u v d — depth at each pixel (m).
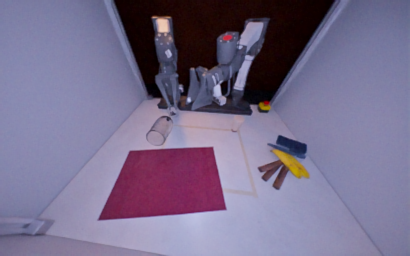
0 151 0.288
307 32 1.978
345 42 0.445
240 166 0.508
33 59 0.329
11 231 0.296
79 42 0.441
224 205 0.394
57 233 0.339
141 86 0.848
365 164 0.363
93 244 0.314
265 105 0.792
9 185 0.306
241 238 0.336
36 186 0.358
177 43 2.324
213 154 0.548
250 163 0.519
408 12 0.308
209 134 0.653
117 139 0.616
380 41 0.354
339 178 0.426
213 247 0.322
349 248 0.324
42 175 0.370
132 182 0.447
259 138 0.635
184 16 2.001
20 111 0.314
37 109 0.346
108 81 0.587
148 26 2.166
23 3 0.303
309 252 0.317
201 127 0.697
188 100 0.385
